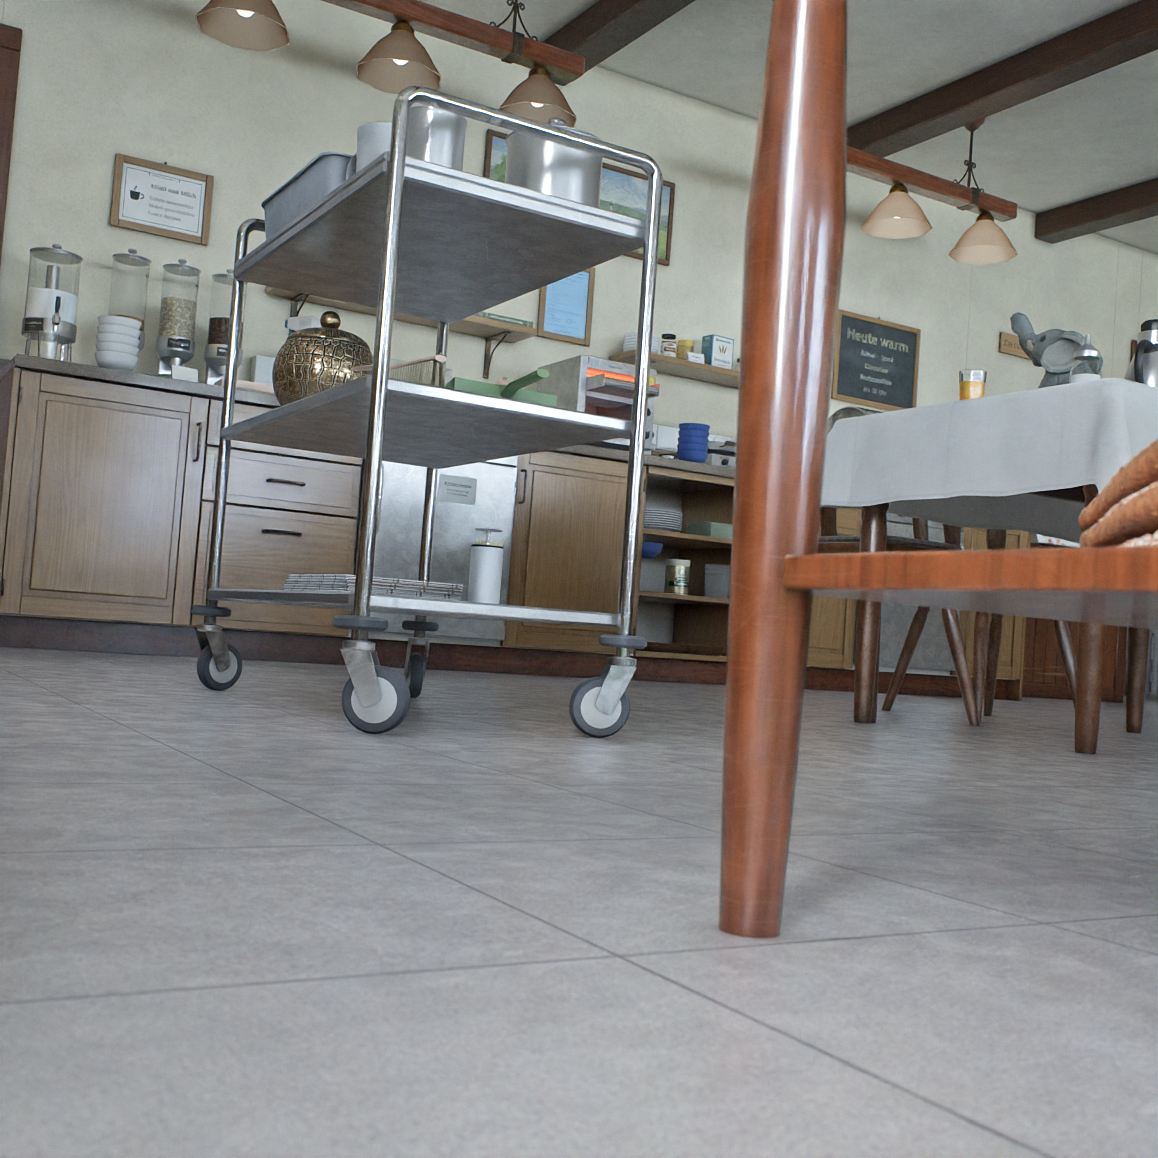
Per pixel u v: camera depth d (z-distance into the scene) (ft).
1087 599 2.041
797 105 2.462
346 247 7.655
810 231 2.439
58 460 13.208
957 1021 1.957
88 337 15.292
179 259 15.263
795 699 2.443
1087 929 2.727
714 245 19.987
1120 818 4.870
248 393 14.130
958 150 21.047
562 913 2.513
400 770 4.738
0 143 14.739
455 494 15.392
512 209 6.746
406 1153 1.324
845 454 10.422
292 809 3.602
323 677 11.547
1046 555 1.913
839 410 20.180
